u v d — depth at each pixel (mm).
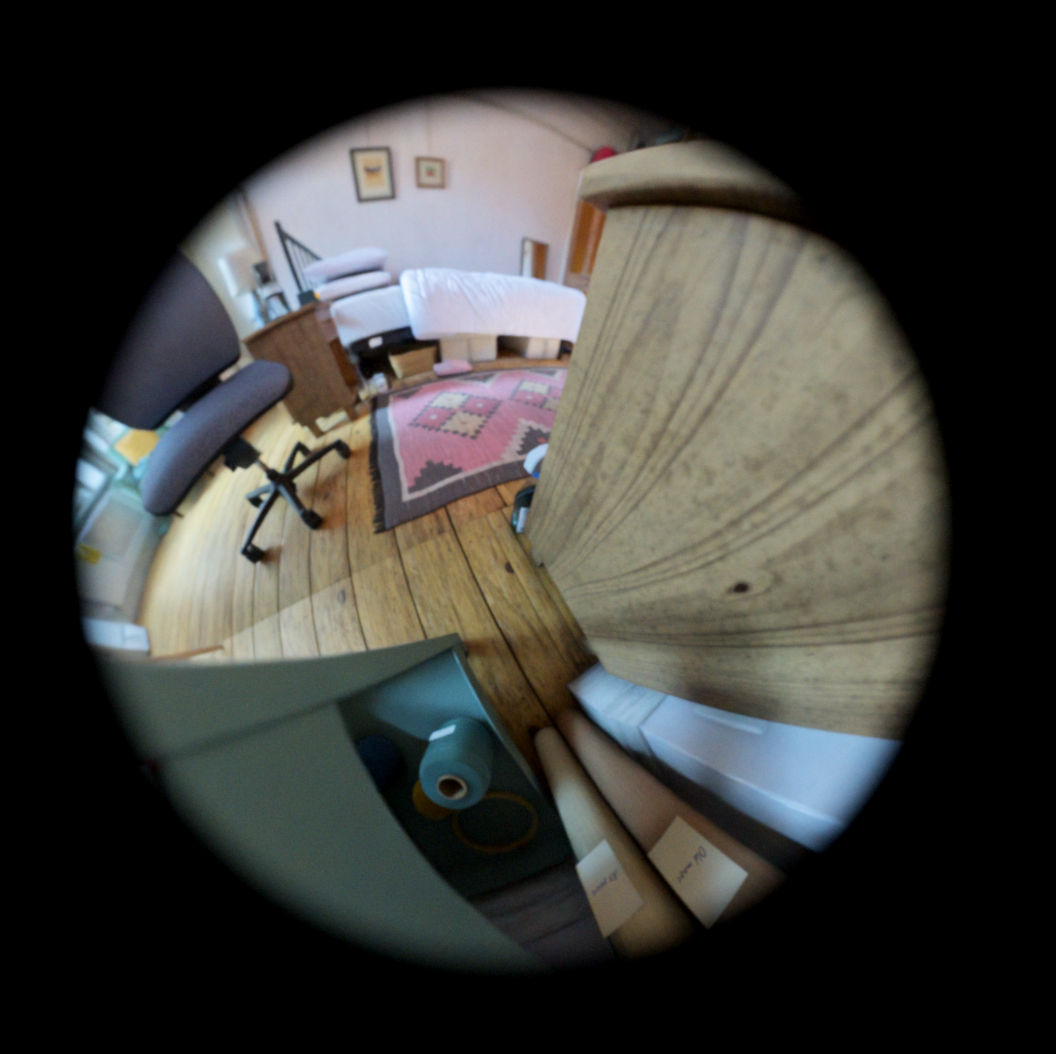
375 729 204
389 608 398
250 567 356
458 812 141
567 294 807
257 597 323
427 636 382
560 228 739
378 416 741
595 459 155
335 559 430
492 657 376
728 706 76
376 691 239
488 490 577
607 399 115
